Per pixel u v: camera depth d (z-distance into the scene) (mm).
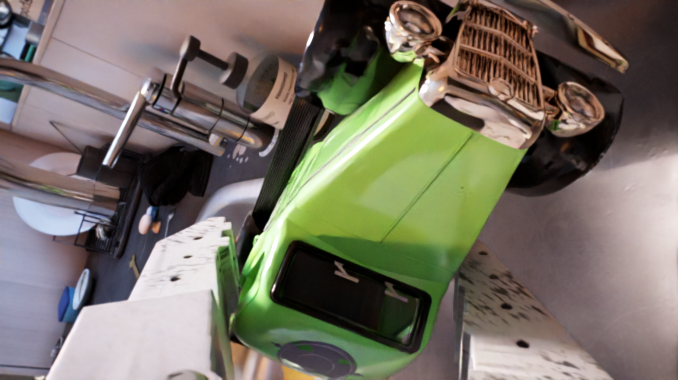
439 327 310
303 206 78
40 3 547
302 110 94
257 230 126
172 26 483
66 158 1094
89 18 502
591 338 237
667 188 231
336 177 71
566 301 252
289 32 450
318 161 81
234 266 115
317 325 78
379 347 79
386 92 70
